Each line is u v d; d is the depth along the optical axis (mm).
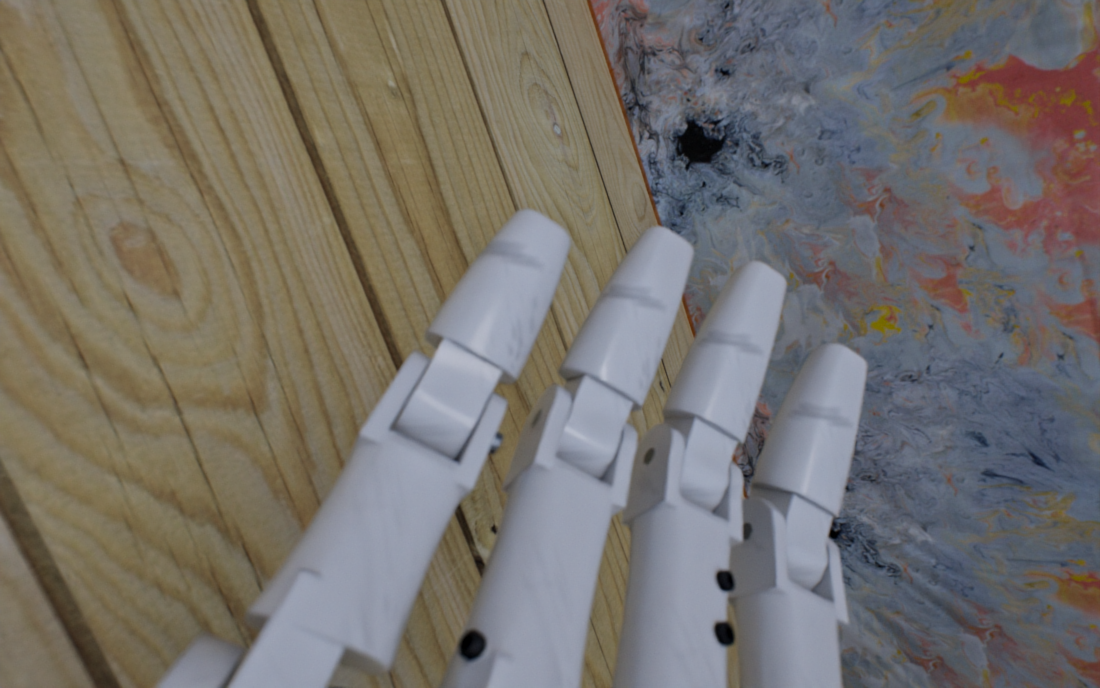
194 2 186
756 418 479
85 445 141
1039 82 307
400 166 247
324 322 202
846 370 86
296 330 192
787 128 390
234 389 172
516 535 57
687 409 78
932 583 434
